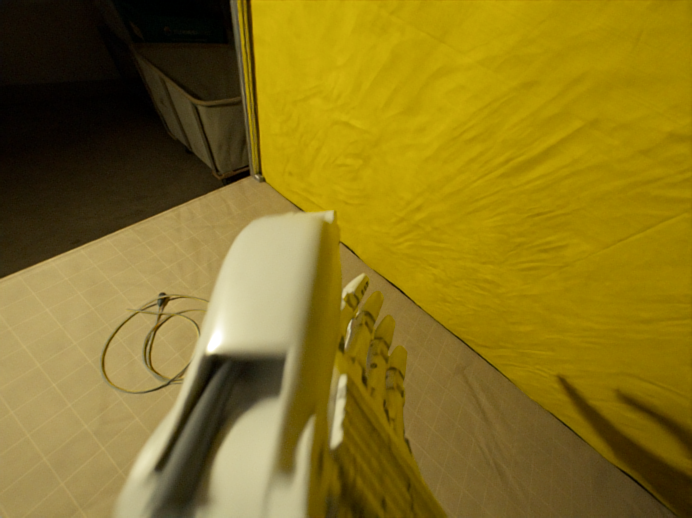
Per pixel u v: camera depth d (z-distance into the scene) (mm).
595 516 448
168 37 1334
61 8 1429
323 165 520
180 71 1422
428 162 369
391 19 295
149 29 1257
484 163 326
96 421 336
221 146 1322
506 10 236
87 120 1613
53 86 1591
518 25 236
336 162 489
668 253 270
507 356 520
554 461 482
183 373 392
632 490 495
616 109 232
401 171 411
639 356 353
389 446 64
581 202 287
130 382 368
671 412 373
